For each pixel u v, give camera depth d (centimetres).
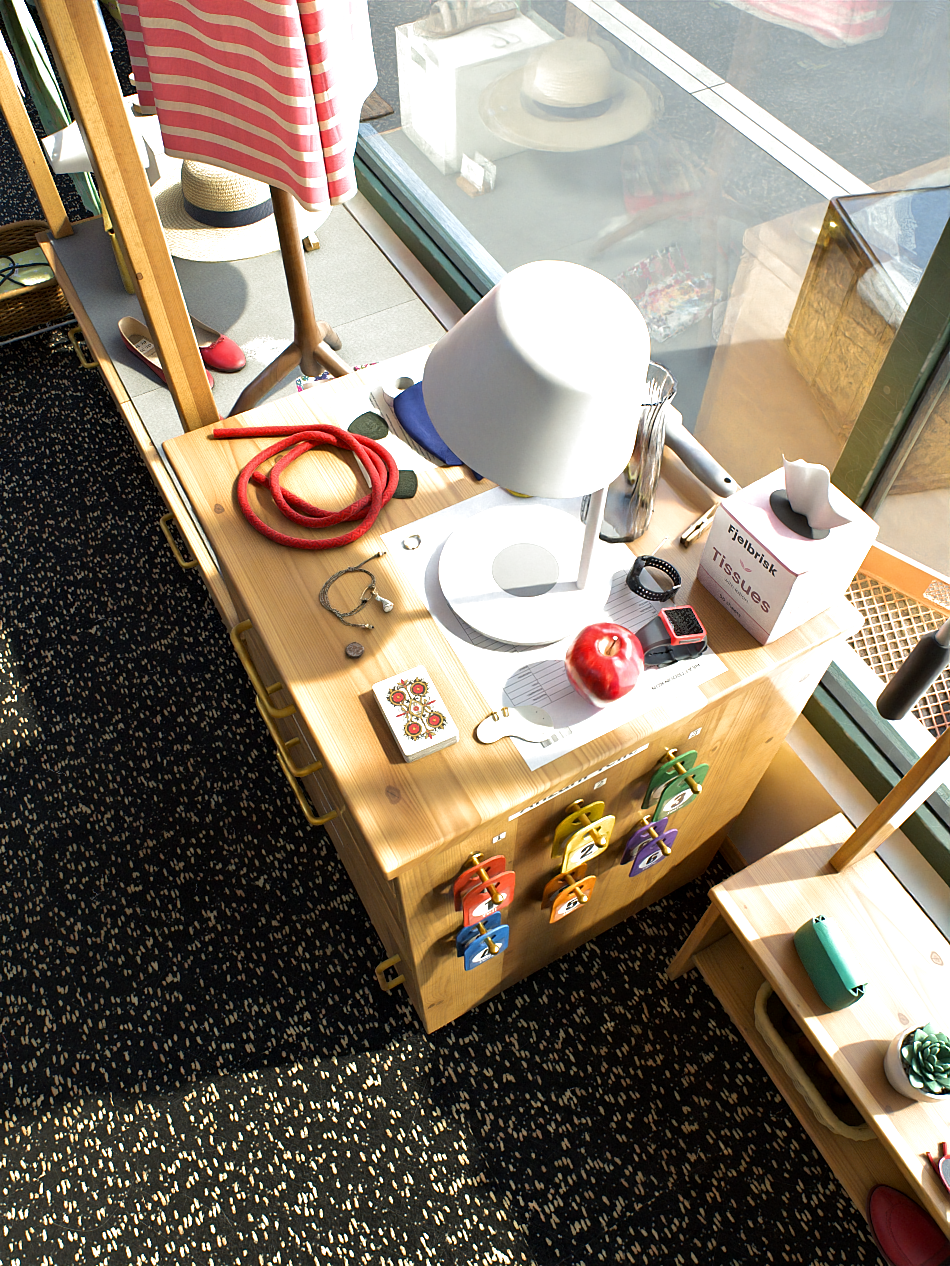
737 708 106.0
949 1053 111.3
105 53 83.5
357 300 201.2
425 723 93.0
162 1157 152.8
